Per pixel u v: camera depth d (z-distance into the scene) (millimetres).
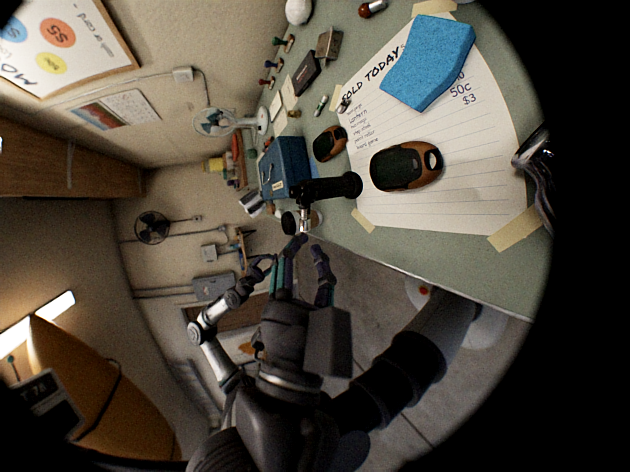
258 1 216
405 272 147
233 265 1917
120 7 141
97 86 340
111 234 1451
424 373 108
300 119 368
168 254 1720
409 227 142
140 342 1343
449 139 82
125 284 1492
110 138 726
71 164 588
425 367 116
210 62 418
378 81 141
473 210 68
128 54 273
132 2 143
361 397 127
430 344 143
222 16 251
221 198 1863
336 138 238
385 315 683
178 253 1751
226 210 1881
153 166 1569
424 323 197
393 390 112
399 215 157
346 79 192
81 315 741
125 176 1201
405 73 91
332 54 186
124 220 1577
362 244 228
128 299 1455
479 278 57
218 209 1857
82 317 742
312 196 206
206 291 1734
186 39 302
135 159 1210
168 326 1707
